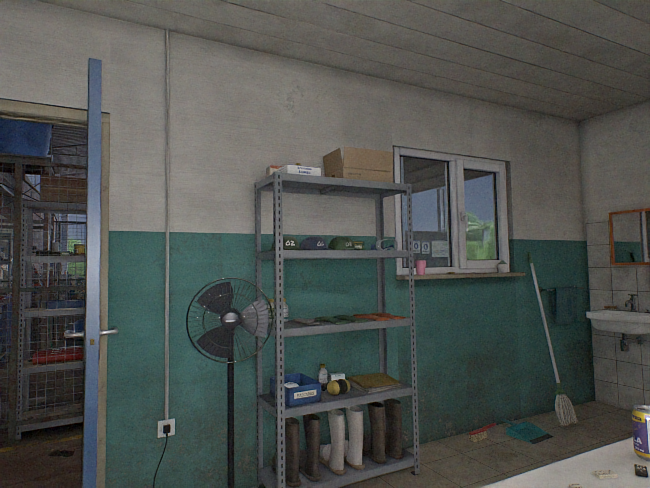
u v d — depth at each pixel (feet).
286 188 8.895
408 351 10.107
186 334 7.865
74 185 11.886
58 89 7.170
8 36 6.902
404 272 10.287
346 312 9.410
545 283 12.447
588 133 13.343
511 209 12.015
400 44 8.639
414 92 10.634
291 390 7.628
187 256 7.951
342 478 7.885
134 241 7.558
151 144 7.778
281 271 7.563
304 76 9.269
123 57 7.651
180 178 7.973
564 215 13.014
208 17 7.610
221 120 8.387
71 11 7.325
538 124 12.704
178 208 7.927
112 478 7.207
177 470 7.669
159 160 7.824
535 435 10.509
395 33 8.230
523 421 11.488
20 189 11.024
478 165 11.508
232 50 8.570
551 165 12.869
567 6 7.494
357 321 8.199
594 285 13.107
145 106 7.769
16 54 6.936
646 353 11.880
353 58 9.179
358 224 9.679
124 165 7.556
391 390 8.522
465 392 10.833
